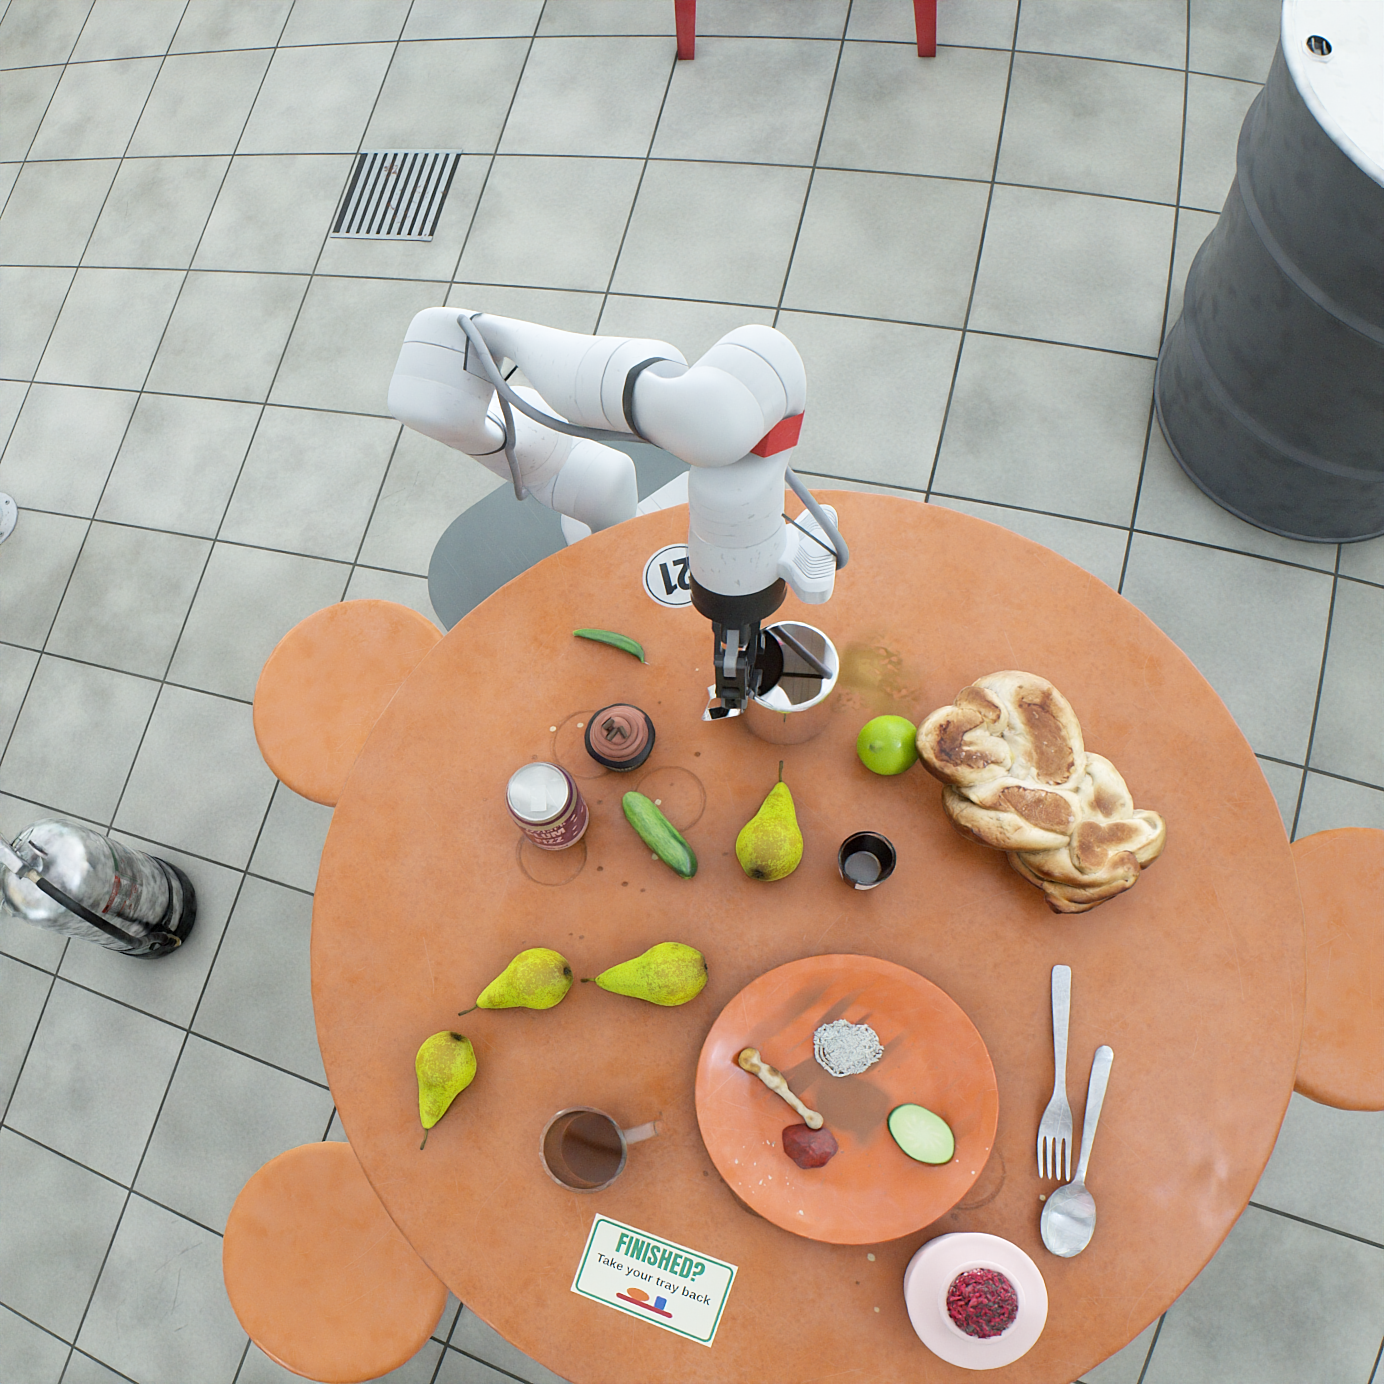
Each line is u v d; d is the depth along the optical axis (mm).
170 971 2160
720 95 2032
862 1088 983
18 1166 2214
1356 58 937
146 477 2435
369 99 2395
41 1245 2155
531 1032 1133
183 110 2630
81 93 2800
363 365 2257
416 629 1605
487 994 1138
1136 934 910
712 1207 1024
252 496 2306
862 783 1042
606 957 1116
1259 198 1133
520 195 2180
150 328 2522
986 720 942
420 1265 1417
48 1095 2218
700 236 1995
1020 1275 830
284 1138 1992
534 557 1704
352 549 2180
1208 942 881
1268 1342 1292
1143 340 1616
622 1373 1025
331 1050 1221
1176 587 1538
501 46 2274
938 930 986
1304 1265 1292
